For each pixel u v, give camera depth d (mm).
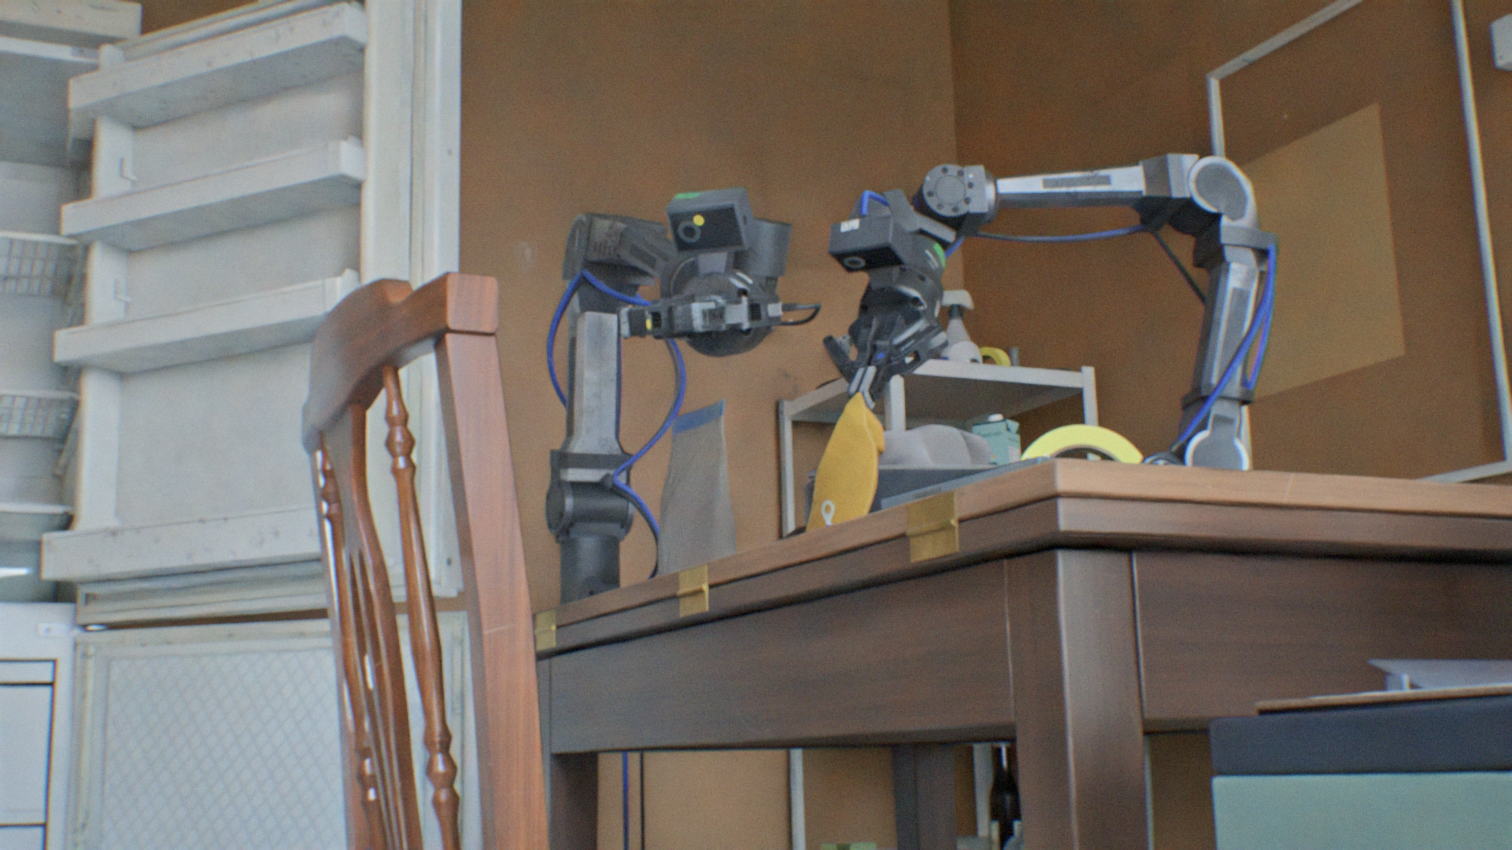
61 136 2804
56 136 2803
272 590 2159
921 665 1007
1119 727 887
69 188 2944
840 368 1661
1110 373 3314
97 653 2301
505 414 1119
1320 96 2845
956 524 947
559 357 3387
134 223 2259
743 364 3553
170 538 2117
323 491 1389
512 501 1111
